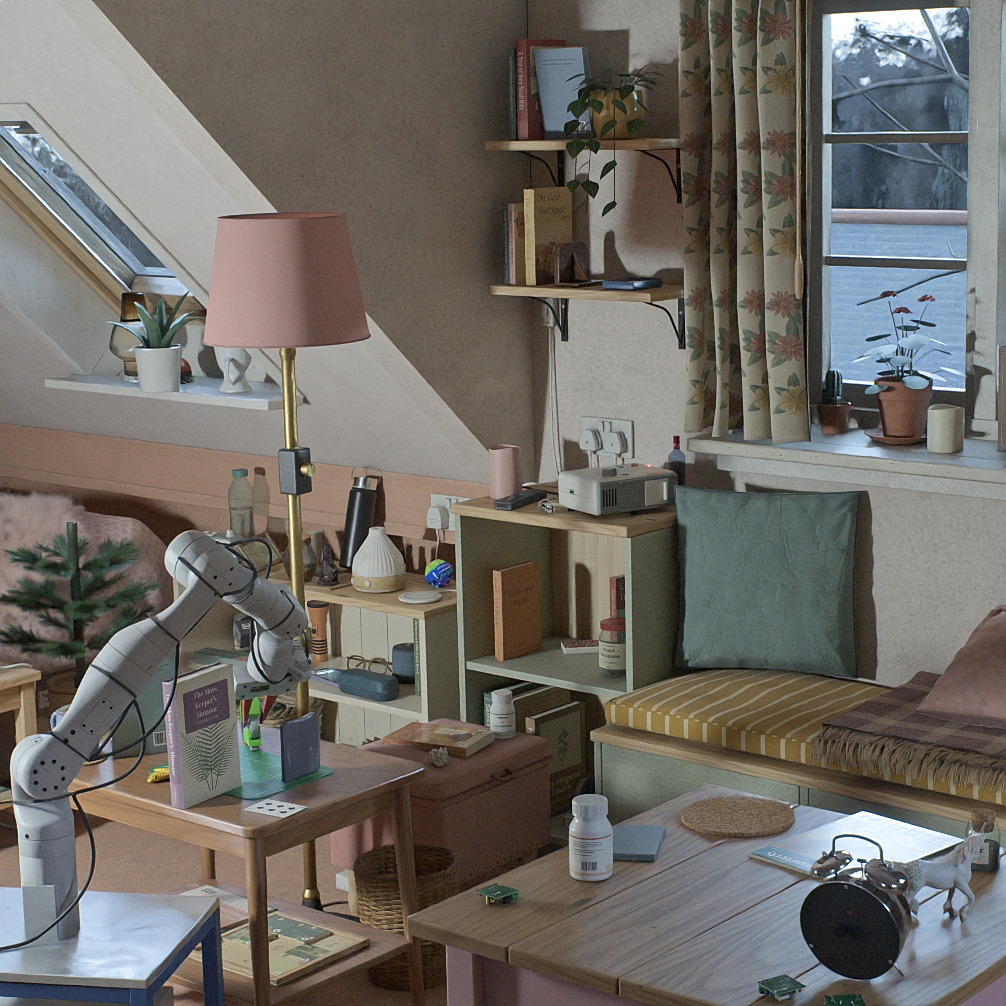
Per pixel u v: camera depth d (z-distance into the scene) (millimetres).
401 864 4125
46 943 3620
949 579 4605
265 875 3840
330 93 4681
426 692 5165
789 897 2709
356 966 4047
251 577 3804
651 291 4796
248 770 4092
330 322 4264
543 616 5309
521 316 5223
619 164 5008
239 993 3933
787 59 4542
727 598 4762
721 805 3043
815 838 2905
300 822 3852
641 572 4764
